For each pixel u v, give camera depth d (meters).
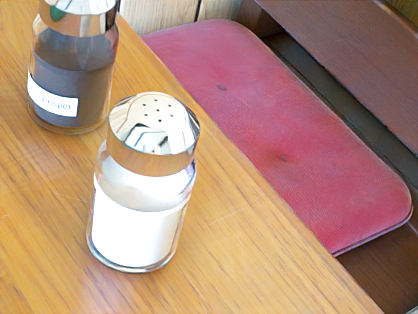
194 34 0.960
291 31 0.948
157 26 1.030
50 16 0.387
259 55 0.957
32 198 0.398
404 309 0.784
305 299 0.387
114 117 0.333
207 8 1.061
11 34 0.485
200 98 0.885
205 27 0.975
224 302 0.377
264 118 0.879
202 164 0.439
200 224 0.408
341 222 0.792
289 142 0.867
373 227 0.808
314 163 0.849
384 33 0.845
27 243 0.379
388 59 0.847
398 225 0.829
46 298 0.359
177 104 0.338
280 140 0.865
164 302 0.370
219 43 0.957
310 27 0.924
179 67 0.914
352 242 0.797
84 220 0.395
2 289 0.358
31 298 0.358
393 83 0.847
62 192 0.405
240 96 0.902
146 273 0.380
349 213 0.801
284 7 0.950
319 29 0.914
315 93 0.998
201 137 0.454
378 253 0.830
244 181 0.436
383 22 0.844
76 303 0.361
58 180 0.410
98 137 0.438
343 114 0.980
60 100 0.414
